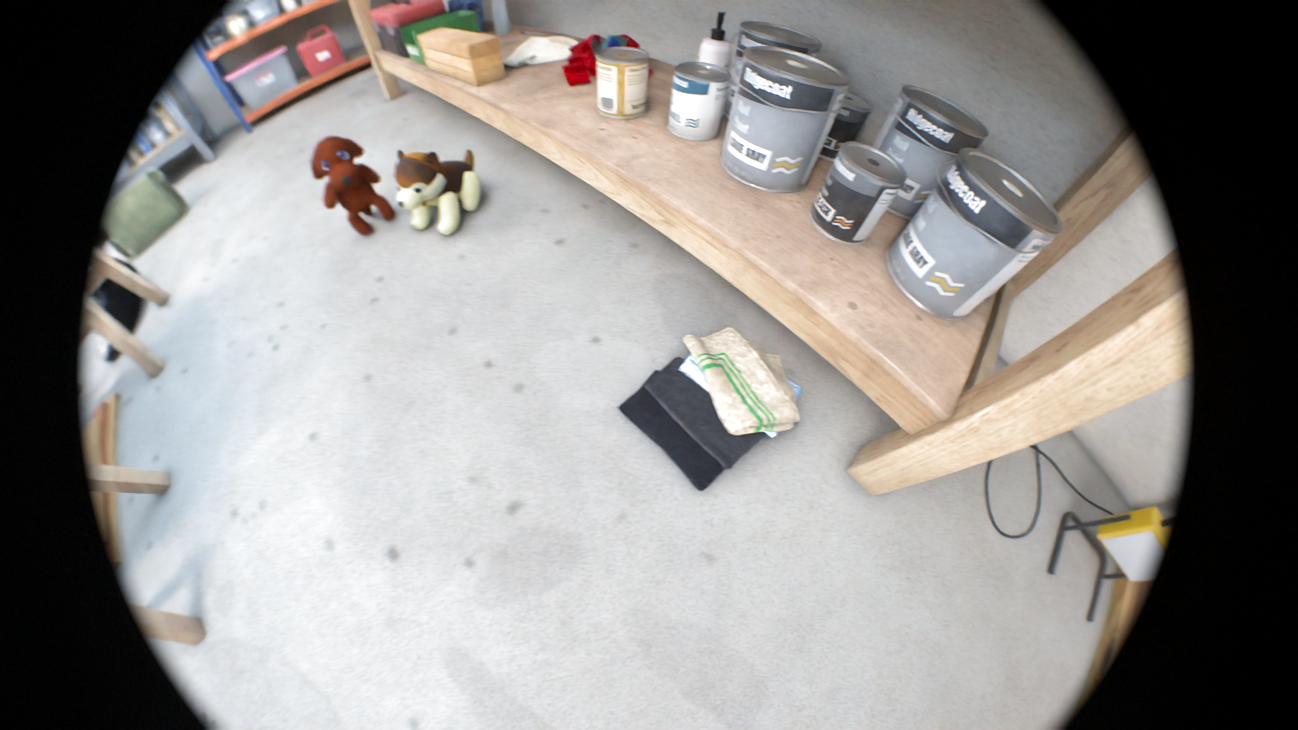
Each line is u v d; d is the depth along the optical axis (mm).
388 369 642
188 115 1136
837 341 461
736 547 522
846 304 441
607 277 762
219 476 509
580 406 623
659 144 605
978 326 441
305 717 342
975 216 318
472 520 525
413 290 735
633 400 614
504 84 757
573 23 1028
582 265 777
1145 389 158
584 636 456
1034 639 413
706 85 520
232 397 592
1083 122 323
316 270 767
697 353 613
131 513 432
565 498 550
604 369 658
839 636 455
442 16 878
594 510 543
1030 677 379
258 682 351
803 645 451
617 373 655
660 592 489
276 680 361
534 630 456
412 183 670
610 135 616
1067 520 507
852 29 533
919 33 447
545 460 576
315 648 401
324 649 403
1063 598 442
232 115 1360
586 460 579
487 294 732
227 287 745
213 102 1213
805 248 487
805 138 456
